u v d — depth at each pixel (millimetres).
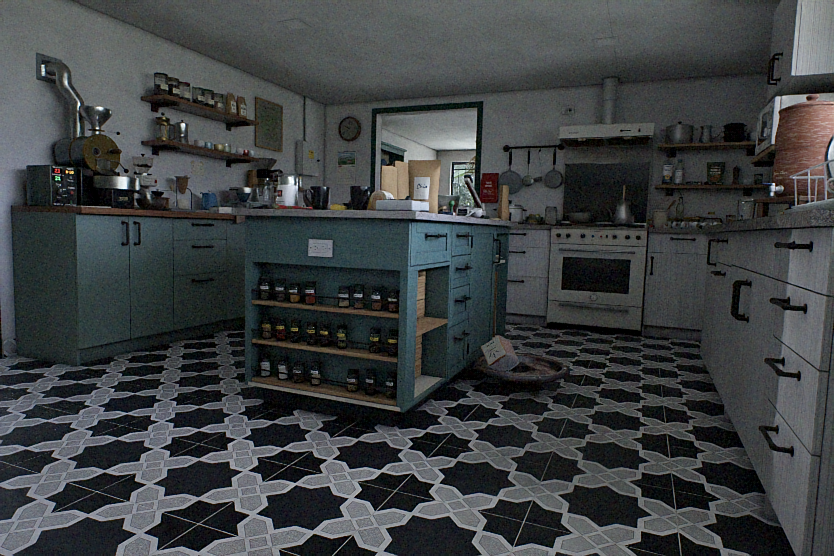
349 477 1779
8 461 1822
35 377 2788
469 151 9190
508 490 1722
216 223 3904
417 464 1892
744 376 1948
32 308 3135
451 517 1550
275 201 5263
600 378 3092
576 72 4607
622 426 2328
